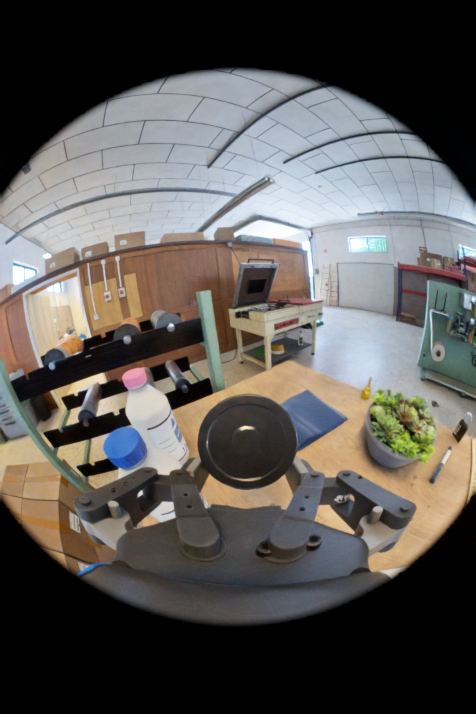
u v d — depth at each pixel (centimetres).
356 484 5.2
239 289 224.1
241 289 230.6
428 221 201.2
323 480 6.5
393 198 208.8
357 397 44.2
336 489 6.1
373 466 22.3
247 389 58.6
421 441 14.7
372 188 212.7
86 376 41.3
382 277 490.4
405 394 135.0
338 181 239.7
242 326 234.3
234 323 250.4
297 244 372.5
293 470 9.2
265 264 215.2
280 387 57.1
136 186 221.9
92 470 49.3
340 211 427.3
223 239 283.6
